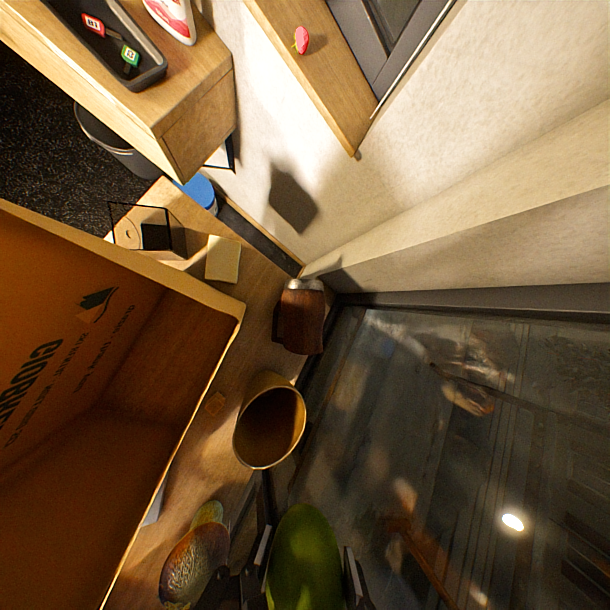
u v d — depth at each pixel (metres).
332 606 0.101
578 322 0.254
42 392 0.165
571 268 0.251
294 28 0.324
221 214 1.080
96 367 0.225
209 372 0.357
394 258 0.455
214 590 0.086
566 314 0.261
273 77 0.382
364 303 0.731
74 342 0.173
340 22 0.371
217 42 0.367
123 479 0.213
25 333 0.127
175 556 0.263
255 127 0.519
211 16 0.347
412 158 0.372
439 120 0.302
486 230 0.271
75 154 0.771
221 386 0.369
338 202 0.600
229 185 0.912
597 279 0.244
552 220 0.217
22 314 0.120
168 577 0.252
